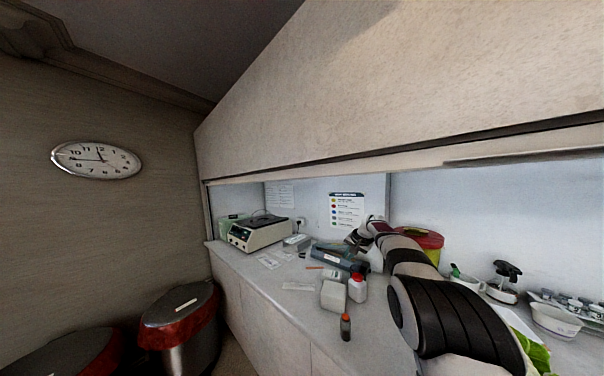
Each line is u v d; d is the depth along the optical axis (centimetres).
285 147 42.2
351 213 73.6
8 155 58.6
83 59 68.1
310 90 34.0
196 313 79.1
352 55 26.9
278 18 56.2
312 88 33.6
